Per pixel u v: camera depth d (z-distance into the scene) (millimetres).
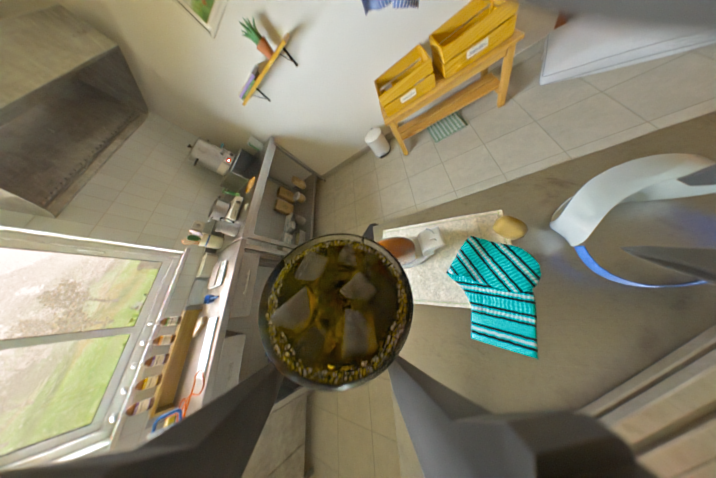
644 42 731
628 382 167
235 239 1196
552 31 1015
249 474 818
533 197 279
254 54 1080
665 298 173
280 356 65
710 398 126
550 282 234
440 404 52
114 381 898
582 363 193
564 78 957
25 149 795
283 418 1040
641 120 735
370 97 1412
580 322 205
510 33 837
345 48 1096
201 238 1340
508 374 229
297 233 1839
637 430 141
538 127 997
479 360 253
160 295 1142
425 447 55
